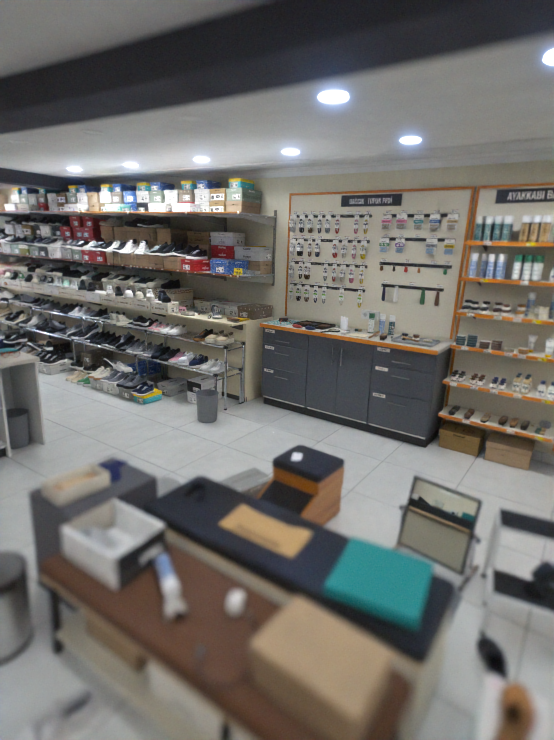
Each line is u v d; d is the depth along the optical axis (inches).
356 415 172.29
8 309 276.82
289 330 179.90
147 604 65.49
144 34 68.99
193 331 208.31
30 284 260.03
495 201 146.73
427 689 67.47
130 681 68.91
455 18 48.14
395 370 159.89
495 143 129.61
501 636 85.10
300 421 180.94
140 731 66.88
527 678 77.40
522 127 113.75
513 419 151.45
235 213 176.04
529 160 140.42
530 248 144.15
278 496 110.26
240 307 196.91
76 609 85.84
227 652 58.45
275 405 196.01
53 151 171.44
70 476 89.73
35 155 182.86
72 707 68.51
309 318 194.19
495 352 147.37
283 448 156.73
